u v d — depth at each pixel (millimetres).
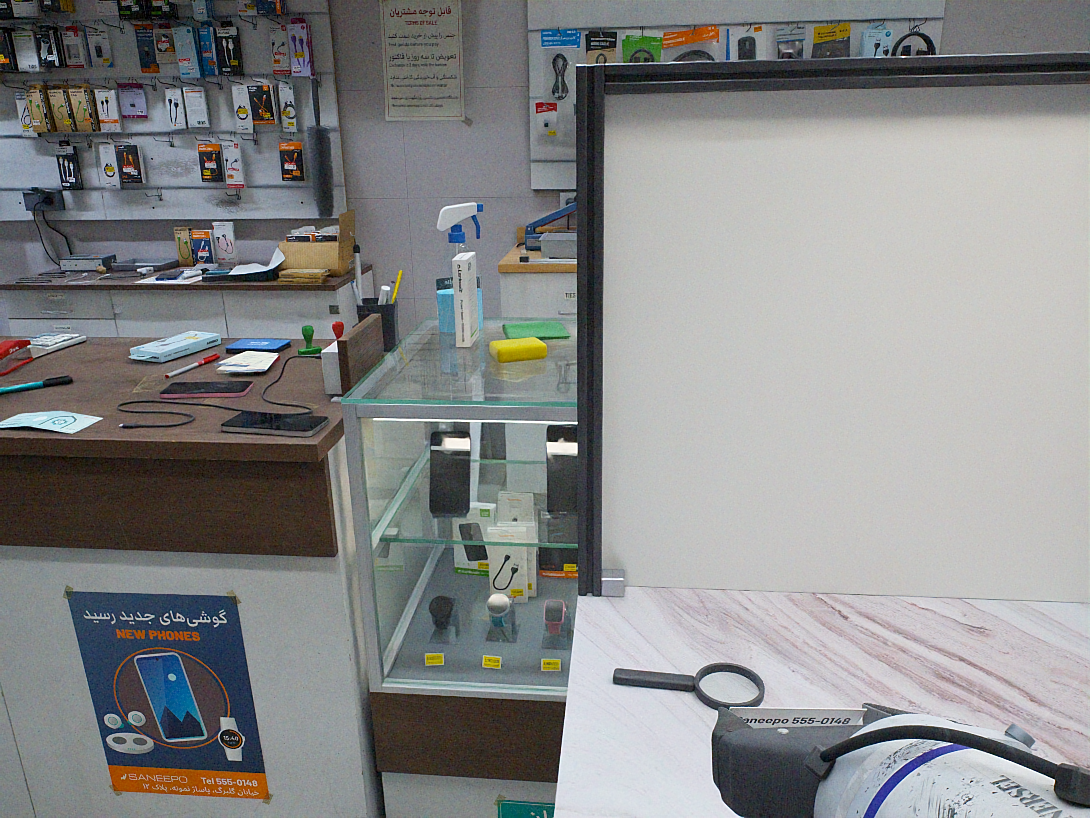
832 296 973
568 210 2981
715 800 767
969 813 288
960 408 1000
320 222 3296
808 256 961
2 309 3558
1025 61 850
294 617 1389
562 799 772
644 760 817
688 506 1076
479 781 1510
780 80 878
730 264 973
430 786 1525
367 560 1363
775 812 424
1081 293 944
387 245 3298
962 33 2857
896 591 1085
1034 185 913
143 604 1411
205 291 2983
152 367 1646
